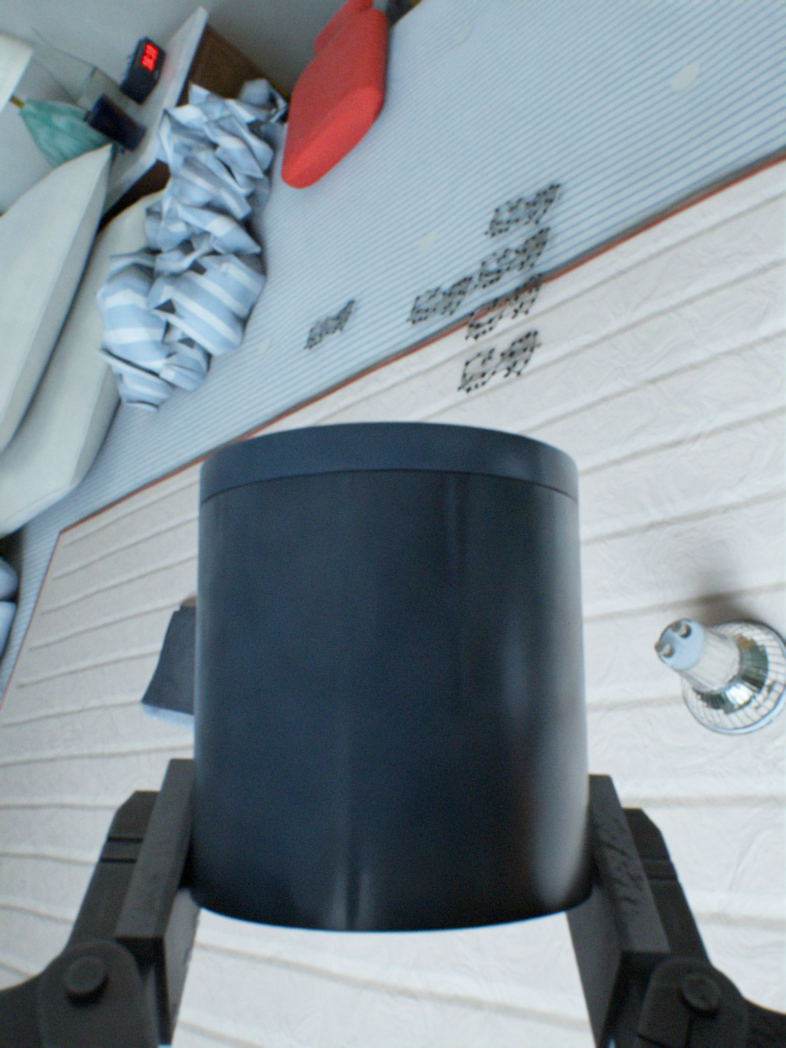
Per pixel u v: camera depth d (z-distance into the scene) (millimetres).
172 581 1054
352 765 112
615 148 765
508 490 124
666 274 647
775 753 450
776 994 406
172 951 124
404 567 117
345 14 1313
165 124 1412
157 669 956
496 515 122
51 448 1340
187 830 135
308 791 113
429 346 844
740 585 503
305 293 1118
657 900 133
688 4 771
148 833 134
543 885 116
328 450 121
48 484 1347
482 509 121
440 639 116
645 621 540
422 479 120
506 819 115
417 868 110
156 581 1088
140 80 1889
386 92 1185
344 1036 581
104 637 1135
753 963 418
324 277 1093
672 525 554
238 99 1386
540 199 815
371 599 116
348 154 1197
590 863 130
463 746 114
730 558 514
